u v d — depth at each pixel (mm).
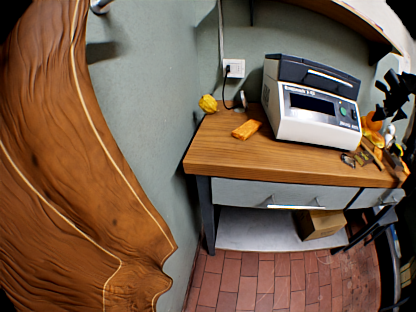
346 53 345
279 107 329
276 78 339
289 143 369
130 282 122
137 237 152
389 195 258
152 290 173
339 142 312
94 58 121
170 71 349
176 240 517
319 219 638
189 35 422
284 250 692
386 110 214
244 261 871
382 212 374
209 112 527
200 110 729
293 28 377
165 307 381
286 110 318
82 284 63
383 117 216
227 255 917
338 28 275
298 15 321
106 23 108
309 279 673
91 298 63
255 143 373
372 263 516
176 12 282
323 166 292
